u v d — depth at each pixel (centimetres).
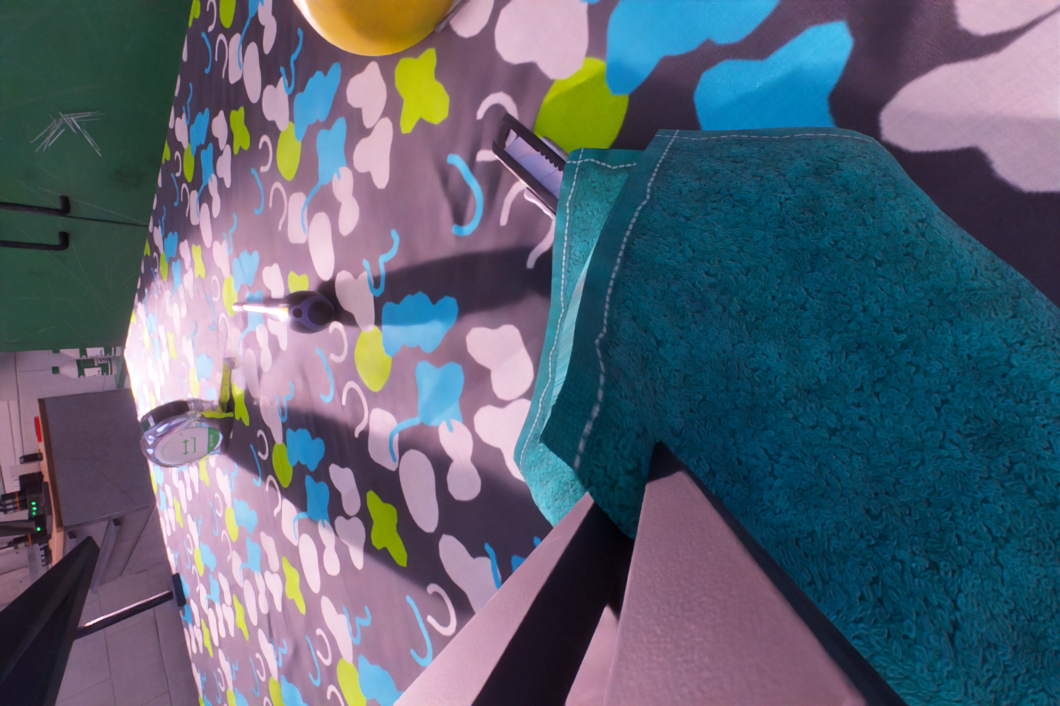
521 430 21.5
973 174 11.5
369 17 20.6
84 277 87.6
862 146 11.0
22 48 54.4
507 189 21.9
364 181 30.0
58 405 181.9
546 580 5.1
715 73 15.4
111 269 88.8
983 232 11.5
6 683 14.5
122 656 278.0
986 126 11.3
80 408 186.1
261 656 52.0
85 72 59.2
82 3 53.3
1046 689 6.5
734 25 14.9
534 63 20.2
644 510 5.1
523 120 20.9
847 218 9.9
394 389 29.7
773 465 8.0
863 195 10.0
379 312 30.1
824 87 13.4
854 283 9.5
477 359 24.2
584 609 5.3
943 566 7.3
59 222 75.6
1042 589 7.1
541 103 20.2
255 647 53.1
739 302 9.4
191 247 57.2
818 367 9.1
